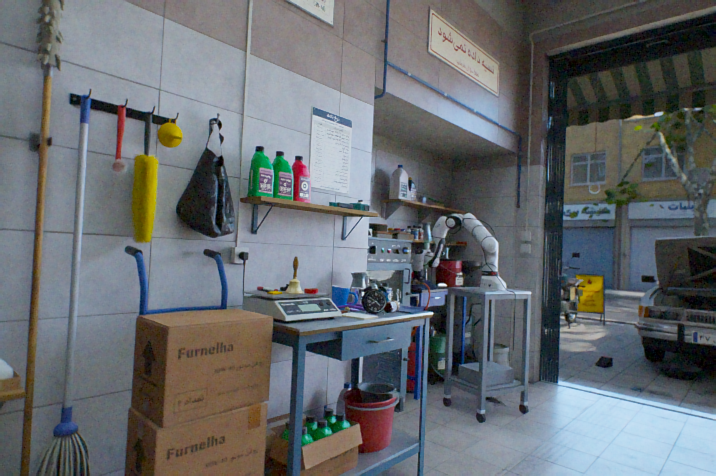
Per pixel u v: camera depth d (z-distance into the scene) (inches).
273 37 84.40
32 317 54.87
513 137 165.30
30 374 54.64
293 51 88.01
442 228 138.12
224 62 76.84
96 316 62.61
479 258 175.58
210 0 74.76
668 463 100.89
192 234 72.96
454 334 164.87
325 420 72.37
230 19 77.59
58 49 57.70
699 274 199.55
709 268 195.34
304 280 90.89
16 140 55.63
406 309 89.55
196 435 54.51
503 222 169.65
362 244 103.88
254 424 60.29
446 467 94.27
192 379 54.36
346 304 86.60
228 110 77.59
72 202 60.22
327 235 95.55
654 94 206.36
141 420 54.23
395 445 85.68
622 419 128.07
